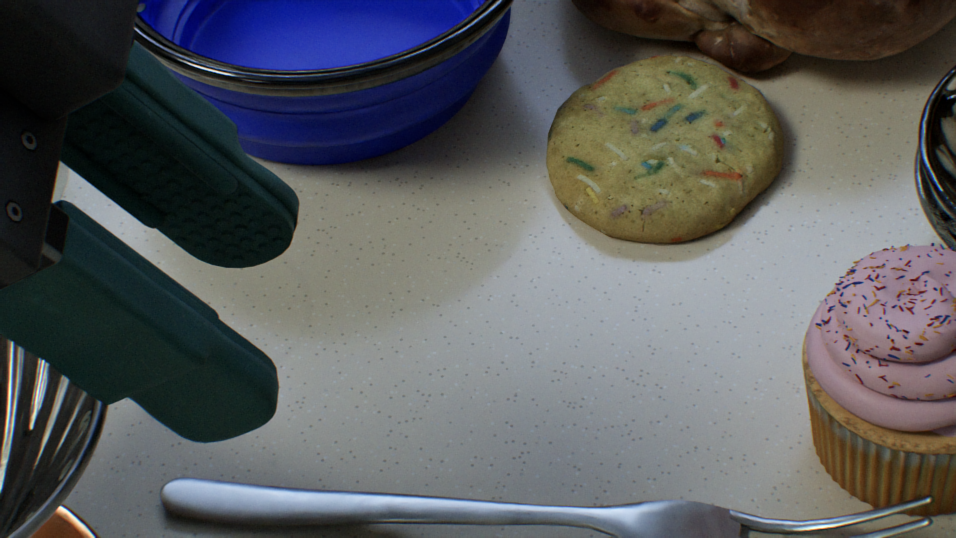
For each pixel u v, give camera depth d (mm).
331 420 640
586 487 620
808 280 667
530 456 628
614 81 711
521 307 665
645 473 622
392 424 638
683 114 698
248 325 666
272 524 613
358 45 742
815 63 730
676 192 678
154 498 624
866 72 726
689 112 699
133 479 629
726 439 629
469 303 667
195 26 750
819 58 731
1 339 571
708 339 654
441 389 646
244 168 541
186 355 502
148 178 538
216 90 680
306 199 699
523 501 618
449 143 713
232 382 515
